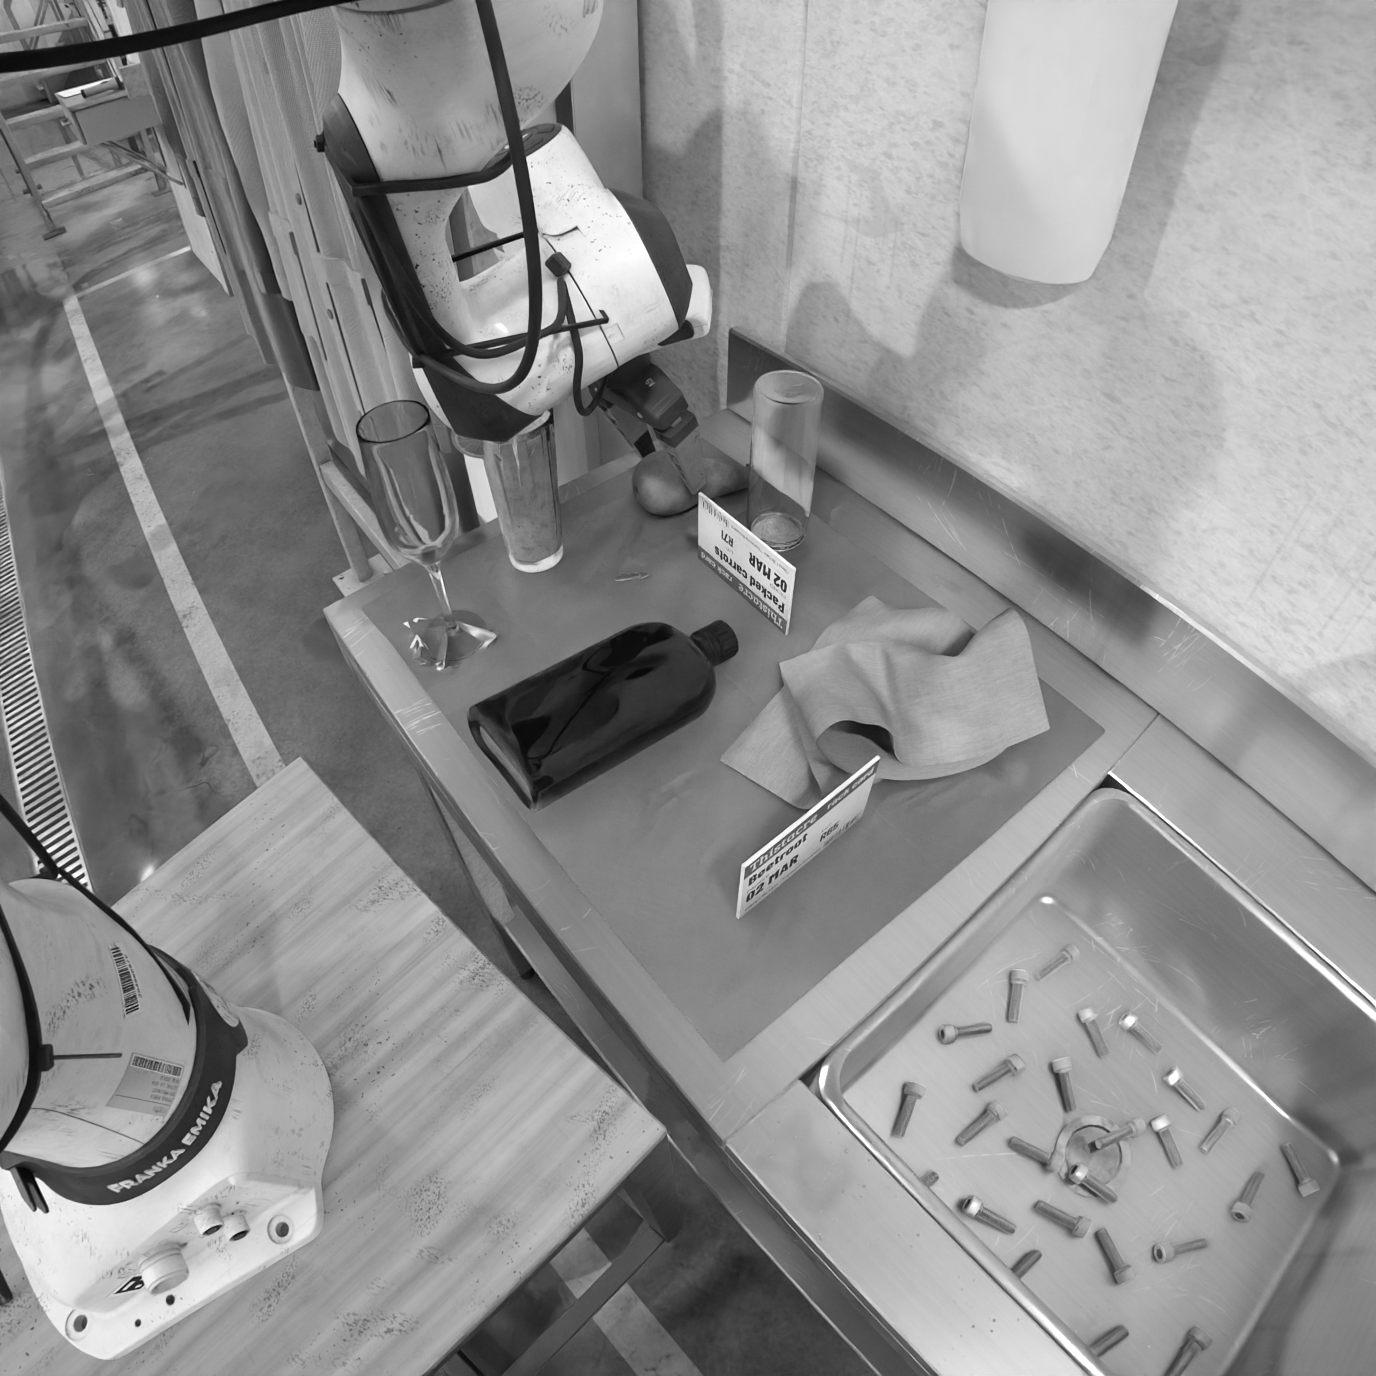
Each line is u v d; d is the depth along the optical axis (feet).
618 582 2.449
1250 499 1.675
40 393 9.206
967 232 1.537
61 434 8.484
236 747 5.645
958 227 1.924
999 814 1.951
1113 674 2.217
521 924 4.027
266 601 6.577
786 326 2.639
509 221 1.609
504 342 1.448
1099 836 2.112
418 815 5.325
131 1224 1.060
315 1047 1.540
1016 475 2.211
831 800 1.713
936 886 1.844
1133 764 2.046
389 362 2.429
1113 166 1.298
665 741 2.095
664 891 1.839
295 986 1.620
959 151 1.792
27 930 0.695
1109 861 2.125
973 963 2.274
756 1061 1.603
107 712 5.832
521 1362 3.025
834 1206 1.417
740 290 2.698
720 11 2.061
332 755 5.614
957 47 1.623
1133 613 2.062
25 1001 0.628
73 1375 1.111
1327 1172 1.812
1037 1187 1.873
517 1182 1.395
